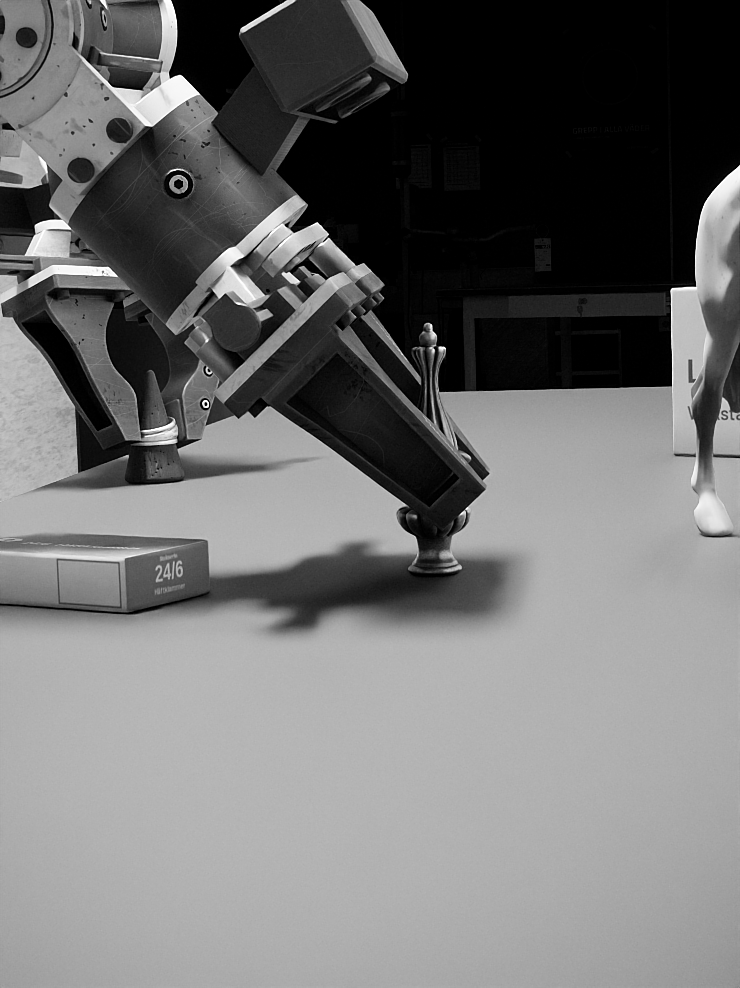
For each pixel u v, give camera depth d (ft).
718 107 40.447
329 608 1.979
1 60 2.032
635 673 1.625
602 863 1.121
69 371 3.180
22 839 1.207
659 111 40.597
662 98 40.564
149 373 3.198
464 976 0.952
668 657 1.685
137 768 1.370
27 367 7.204
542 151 40.964
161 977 0.964
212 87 41.662
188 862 1.149
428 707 1.527
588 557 2.256
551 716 1.483
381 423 2.069
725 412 3.282
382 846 1.168
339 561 2.289
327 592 2.076
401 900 1.068
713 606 1.919
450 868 1.121
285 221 2.105
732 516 2.562
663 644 1.741
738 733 1.412
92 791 1.313
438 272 40.228
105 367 3.142
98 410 3.191
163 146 2.063
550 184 41.011
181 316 2.102
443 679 1.627
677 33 40.399
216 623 1.917
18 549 2.058
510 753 1.377
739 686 1.564
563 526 2.521
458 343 27.798
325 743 1.423
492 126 41.037
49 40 2.034
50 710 1.560
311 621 1.911
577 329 40.510
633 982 0.937
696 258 2.323
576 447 3.550
